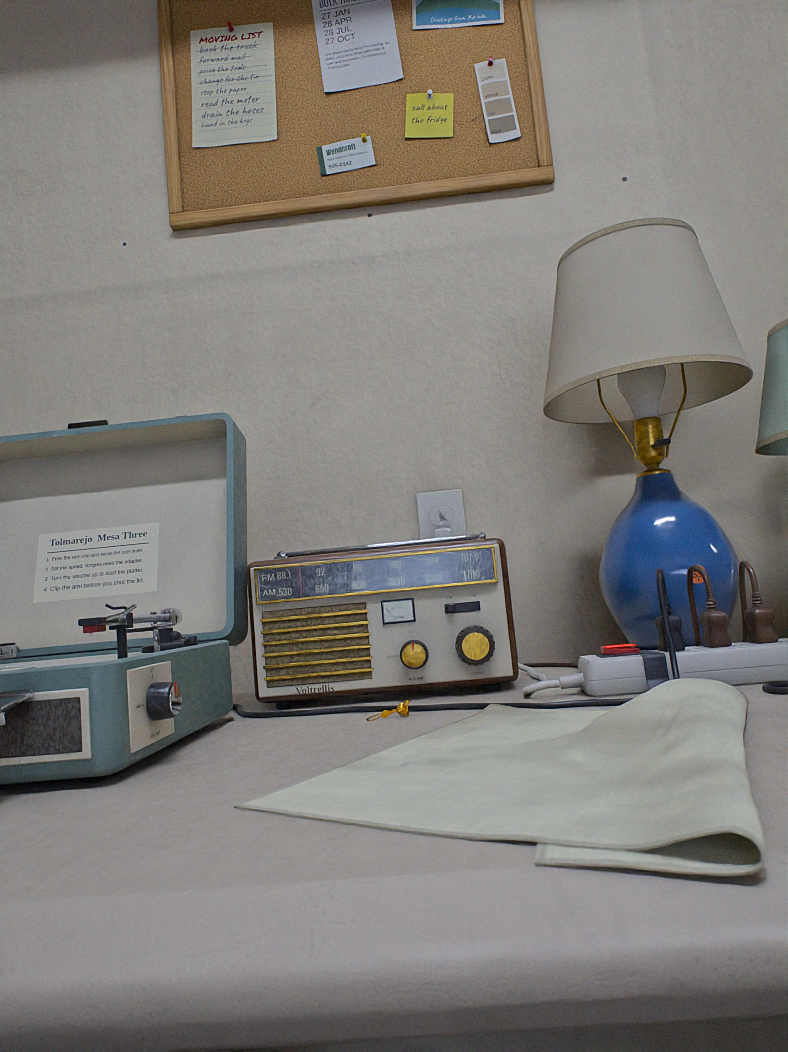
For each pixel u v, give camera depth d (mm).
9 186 1159
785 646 633
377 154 1111
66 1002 232
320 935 241
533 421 1060
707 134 1088
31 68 1179
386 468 1067
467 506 1053
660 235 809
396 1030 225
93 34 1177
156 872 290
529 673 846
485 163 1097
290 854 297
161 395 1104
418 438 1069
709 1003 220
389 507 1061
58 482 862
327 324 1097
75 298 1130
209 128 1133
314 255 1111
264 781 433
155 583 809
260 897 260
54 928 257
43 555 832
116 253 1134
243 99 1134
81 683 462
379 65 1124
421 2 1131
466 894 251
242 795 403
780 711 500
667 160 1088
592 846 267
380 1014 225
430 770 416
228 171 1125
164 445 865
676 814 280
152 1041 230
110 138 1155
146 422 820
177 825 355
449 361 1078
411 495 1061
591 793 335
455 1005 224
